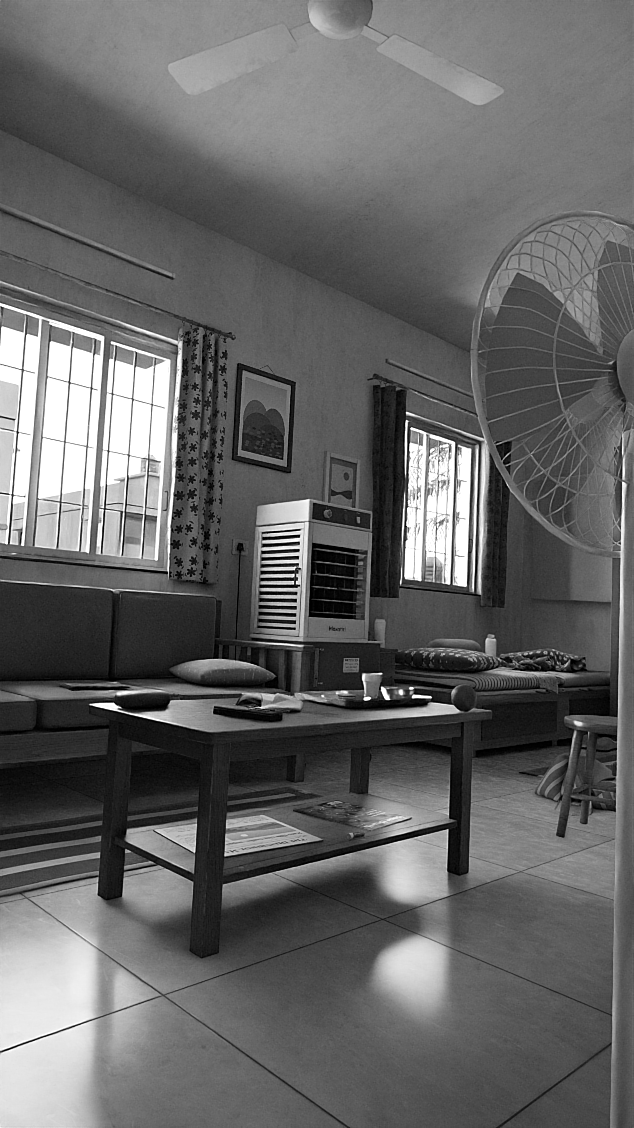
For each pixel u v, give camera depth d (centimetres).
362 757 244.9
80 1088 110.2
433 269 442.3
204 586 400.9
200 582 397.2
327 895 193.4
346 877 207.9
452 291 469.9
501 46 271.5
